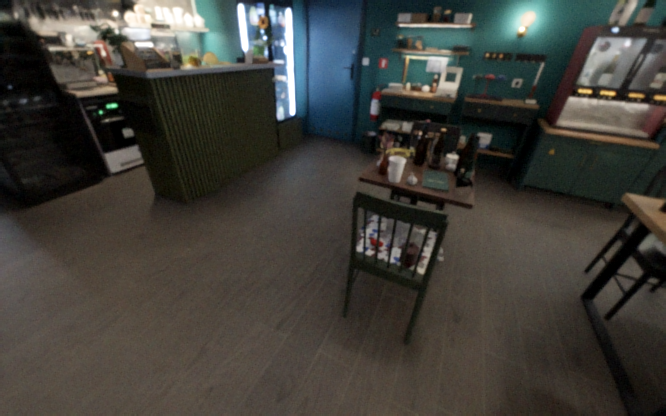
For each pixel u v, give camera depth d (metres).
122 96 2.157
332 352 1.375
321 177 3.147
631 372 1.350
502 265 1.983
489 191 3.012
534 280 1.866
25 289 1.631
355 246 1.296
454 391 1.242
